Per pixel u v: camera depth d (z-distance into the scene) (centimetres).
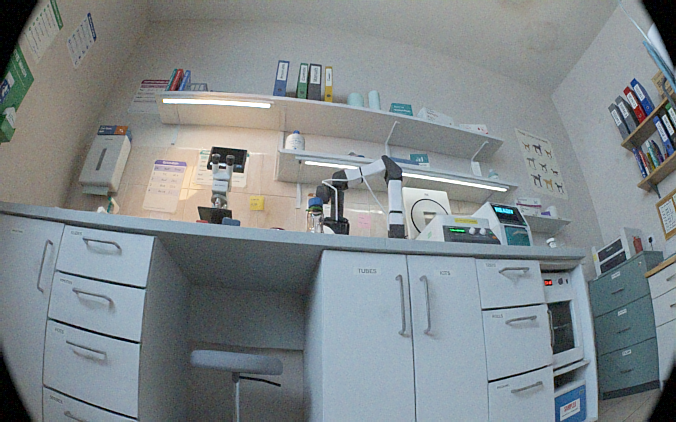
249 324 136.8
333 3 224.5
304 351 135.1
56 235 79.1
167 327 101.2
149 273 85.4
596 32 207.2
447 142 199.6
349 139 197.5
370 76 227.6
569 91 263.7
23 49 75.8
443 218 127.7
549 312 112.2
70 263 77.4
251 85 200.6
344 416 80.2
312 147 189.2
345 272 98.3
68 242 79.7
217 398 123.7
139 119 172.5
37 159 106.5
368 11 231.2
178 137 173.2
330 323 90.9
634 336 136.8
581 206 230.2
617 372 144.2
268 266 114.5
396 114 180.6
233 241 95.0
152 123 173.3
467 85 253.4
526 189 217.7
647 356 120.9
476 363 93.9
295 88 206.8
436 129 189.2
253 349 137.0
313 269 117.5
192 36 212.5
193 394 121.5
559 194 226.9
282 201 169.9
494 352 96.7
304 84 176.9
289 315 142.5
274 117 179.1
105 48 155.1
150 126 172.2
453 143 200.2
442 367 91.5
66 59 114.9
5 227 72.1
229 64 205.5
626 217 195.2
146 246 87.2
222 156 139.1
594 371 103.2
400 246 103.6
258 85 201.7
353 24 242.5
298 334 139.8
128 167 157.4
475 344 96.7
